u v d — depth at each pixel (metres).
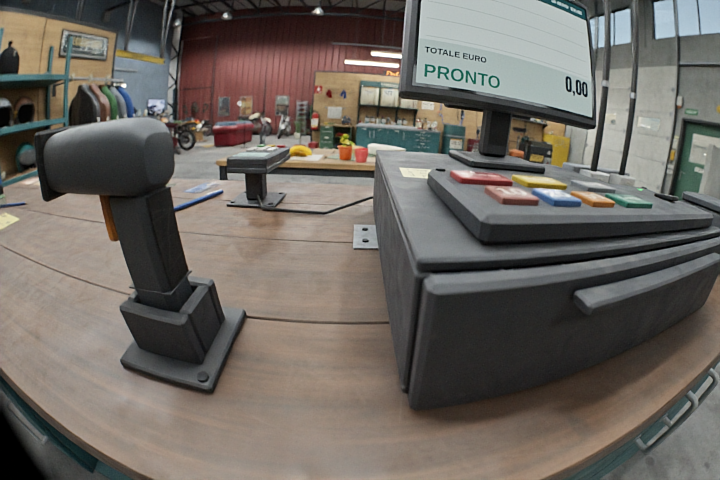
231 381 0.135
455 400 0.140
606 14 0.544
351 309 0.239
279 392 0.139
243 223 0.383
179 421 0.089
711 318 0.199
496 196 0.168
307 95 12.458
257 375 0.147
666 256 0.151
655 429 0.325
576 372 0.171
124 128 0.091
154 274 0.118
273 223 0.400
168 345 0.121
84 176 0.080
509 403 0.149
